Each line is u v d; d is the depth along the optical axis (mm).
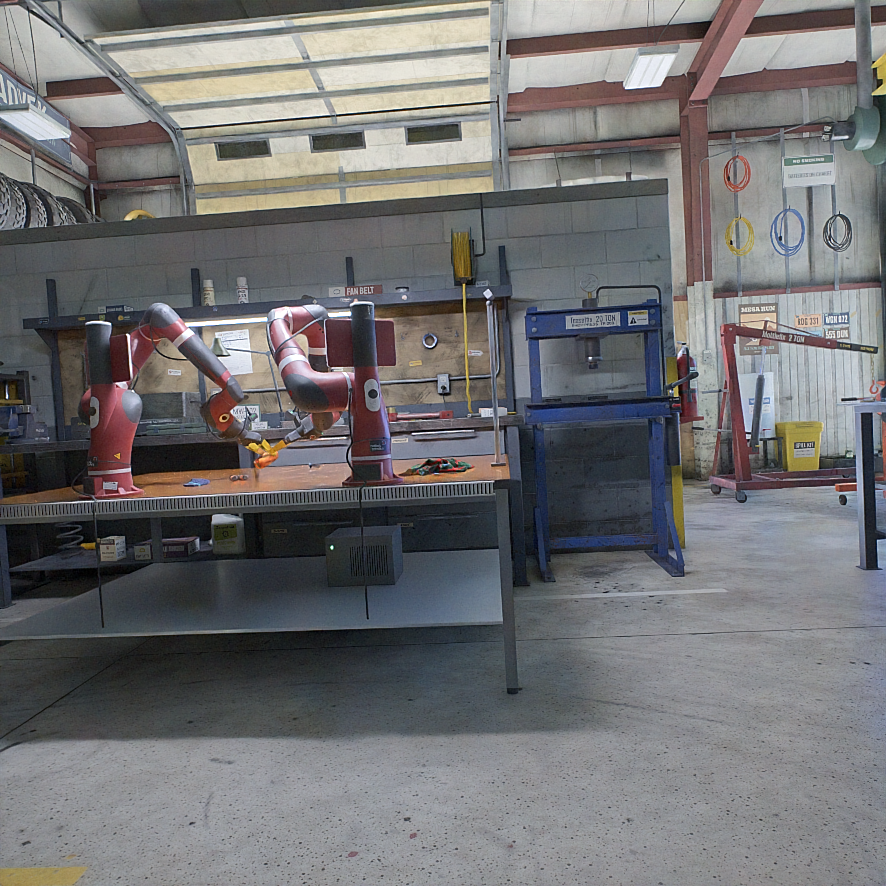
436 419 3736
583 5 6634
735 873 1326
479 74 7212
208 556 3864
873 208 8055
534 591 3485
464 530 3639
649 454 3965
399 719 2092
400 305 4269
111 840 1554
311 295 4376
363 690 2334
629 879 1326
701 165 7682
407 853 1446
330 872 1399
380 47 6595
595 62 7623
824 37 7335
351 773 1788
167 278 4429
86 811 1681
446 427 3595
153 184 8402
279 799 1684
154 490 2540
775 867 1336
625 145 8049
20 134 7270
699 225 7732
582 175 8264
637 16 6848
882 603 2954
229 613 2547
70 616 2637
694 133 7661
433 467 2562
